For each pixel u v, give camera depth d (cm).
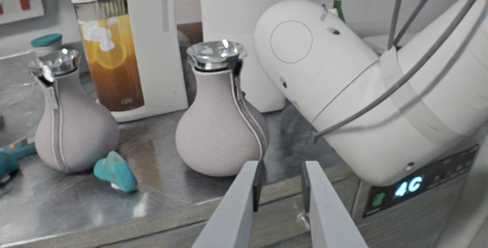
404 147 26.4
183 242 48.3
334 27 30.3
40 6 79.0
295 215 54.5
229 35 59.2
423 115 23.8
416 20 132.4
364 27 124.7
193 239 48.7
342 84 29.0
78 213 42.9
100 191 47.0
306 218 54.3
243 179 13.5
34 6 78.3
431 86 22.7
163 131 61.8
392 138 26.6
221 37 60.1
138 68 61.1
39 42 75.6
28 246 38.3
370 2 119.6
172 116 66.9
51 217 42.0
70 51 48.4
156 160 53.7
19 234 38.9
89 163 48.7
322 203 10.6
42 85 44.1
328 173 51.3
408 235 77.8
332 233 8.5
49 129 46.2
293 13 30.5
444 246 91.4
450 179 70.7
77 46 89.8
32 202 44.6
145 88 63.5
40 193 46.5
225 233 8.7
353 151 30.1
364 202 60.7
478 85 20.4
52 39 77.1
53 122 46.1
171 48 61.6
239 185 12.7
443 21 22.3
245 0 54.7
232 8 56.0
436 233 86.4
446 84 21.8
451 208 81.4
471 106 21.5
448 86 21.8
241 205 10.7
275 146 56.1
